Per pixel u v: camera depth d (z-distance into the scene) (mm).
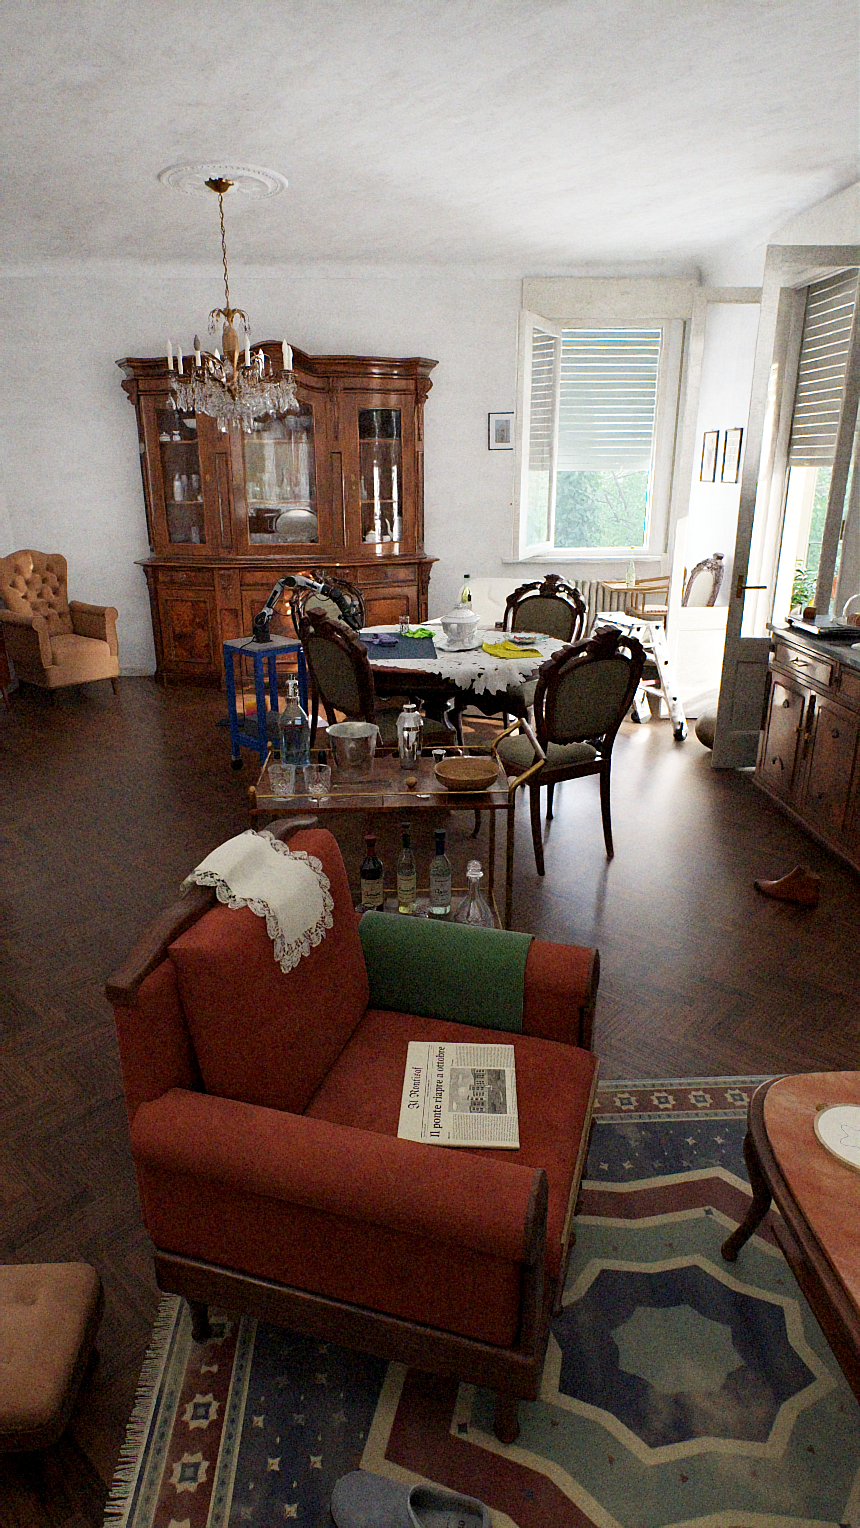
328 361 6205
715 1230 2020
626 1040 2695
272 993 1658
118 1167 2218
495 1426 1592
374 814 4151
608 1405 1646
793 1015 2813
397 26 3000
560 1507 1486
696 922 3384
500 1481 1524
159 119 3795
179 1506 1490
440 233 5699
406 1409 1641
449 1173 1401
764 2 2856
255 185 4629
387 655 4354
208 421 6370
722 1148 2261
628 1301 1850
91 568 7118
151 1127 1532
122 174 4509
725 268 6160
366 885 2845
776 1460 1554
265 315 6583
